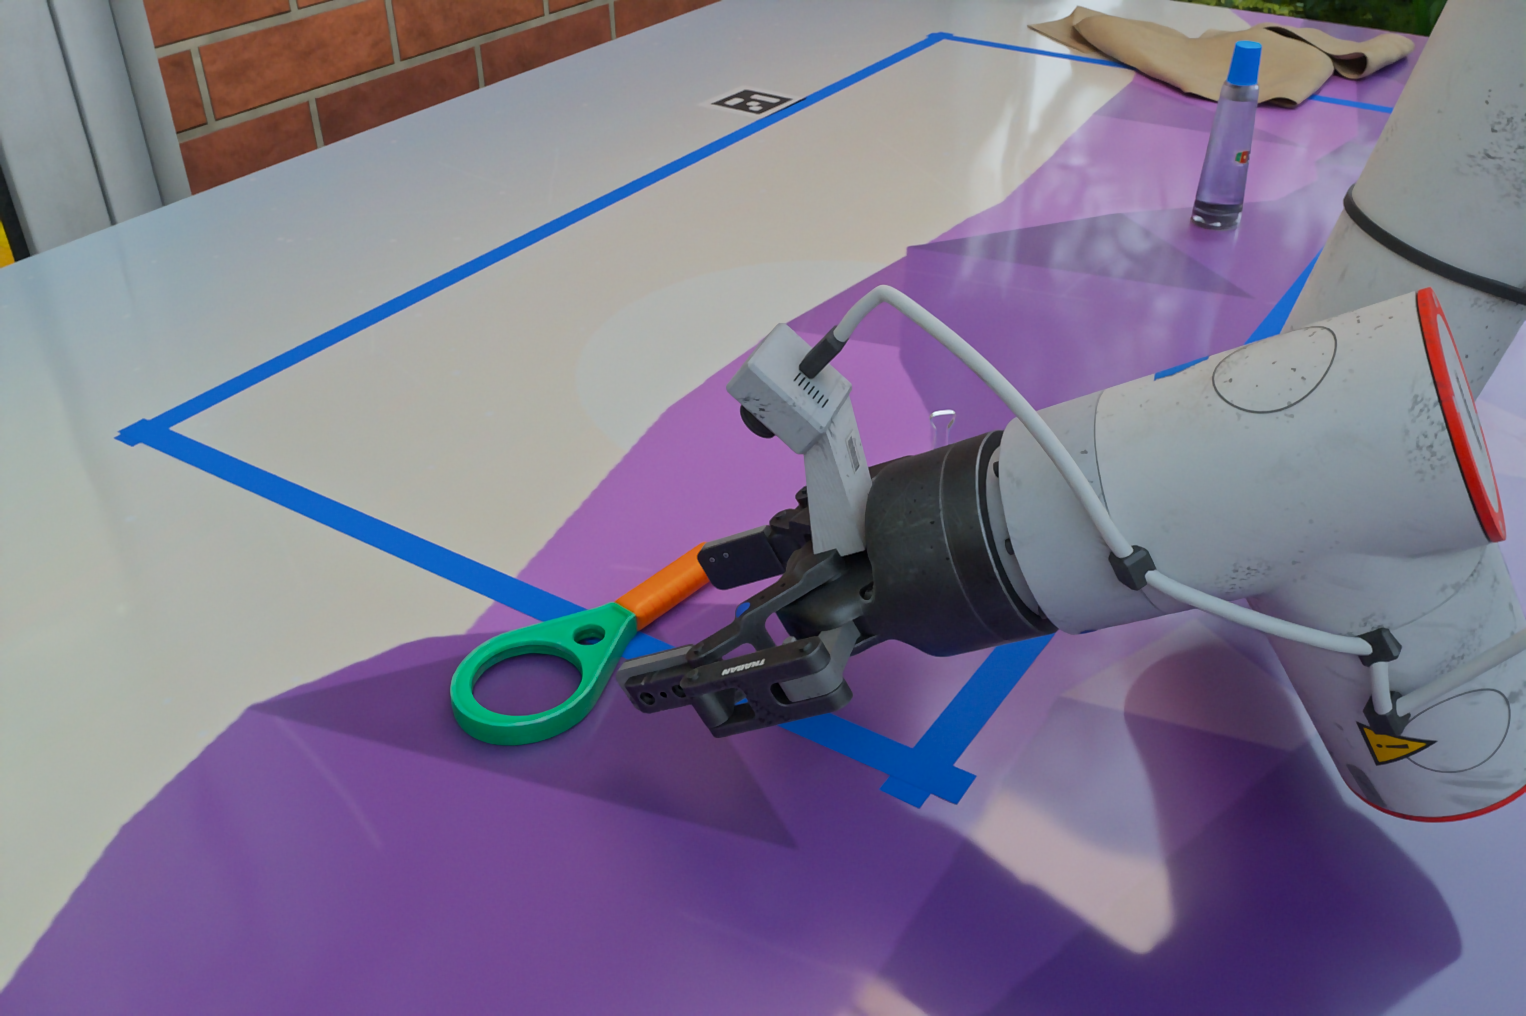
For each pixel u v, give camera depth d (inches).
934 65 52.94
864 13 59.82
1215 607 16.11
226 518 26.93
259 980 17.81
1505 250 17.69
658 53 54.70
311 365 32.36
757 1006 17.44
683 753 21.31
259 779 20.90
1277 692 22.36
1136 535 16.20
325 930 18.49
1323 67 49.84
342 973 17.90
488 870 19.36
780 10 60.39
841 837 19.83
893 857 19.50
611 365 32.20
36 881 19.22
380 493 27.64
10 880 19.23
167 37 44.62
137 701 22.42
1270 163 43.47
